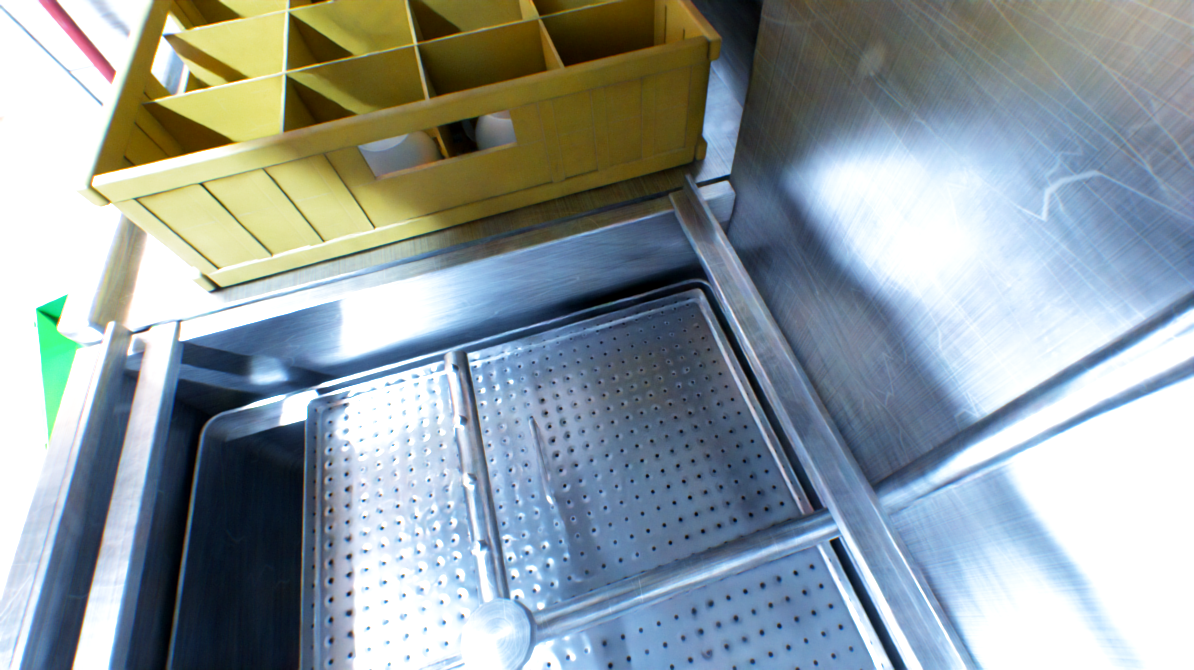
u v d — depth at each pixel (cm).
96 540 37.6
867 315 34.4
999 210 22.7
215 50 50.4
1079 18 17.7
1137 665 22.5
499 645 32.7
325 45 53.2
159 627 40.5
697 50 40.7
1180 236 16.7
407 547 45.6
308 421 50.9
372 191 42.0
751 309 41.0
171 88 61.2
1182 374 16.3
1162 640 21.1
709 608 42.0
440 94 49.6
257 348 46.5
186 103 43.2
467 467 39.2
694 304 58.3
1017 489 26.2
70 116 210.8
